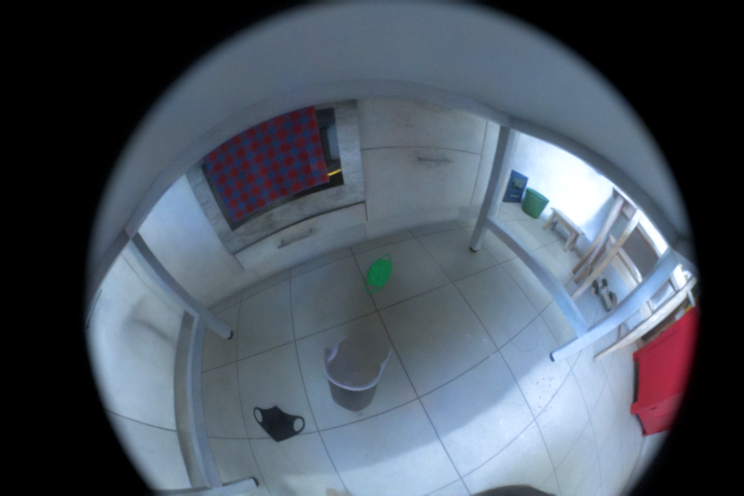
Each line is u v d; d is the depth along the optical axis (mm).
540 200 961
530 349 501
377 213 671
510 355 499
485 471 276
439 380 475
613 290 573
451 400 436
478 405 417
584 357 426
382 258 770
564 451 213
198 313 348
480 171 633
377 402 442
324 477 283
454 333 562
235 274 544
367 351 535
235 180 253
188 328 473
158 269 152
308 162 336
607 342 425
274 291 680
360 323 591
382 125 366
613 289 574
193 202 225
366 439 374
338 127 315
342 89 139
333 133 327
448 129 421
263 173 294
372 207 638
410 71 100
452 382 469
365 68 86
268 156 261
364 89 152
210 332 541
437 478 288
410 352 531
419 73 105
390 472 310
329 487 262
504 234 558
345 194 525
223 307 630
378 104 292
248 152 213
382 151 453
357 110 294
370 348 540
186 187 167
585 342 295
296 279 715
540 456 247
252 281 688
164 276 182
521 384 433
